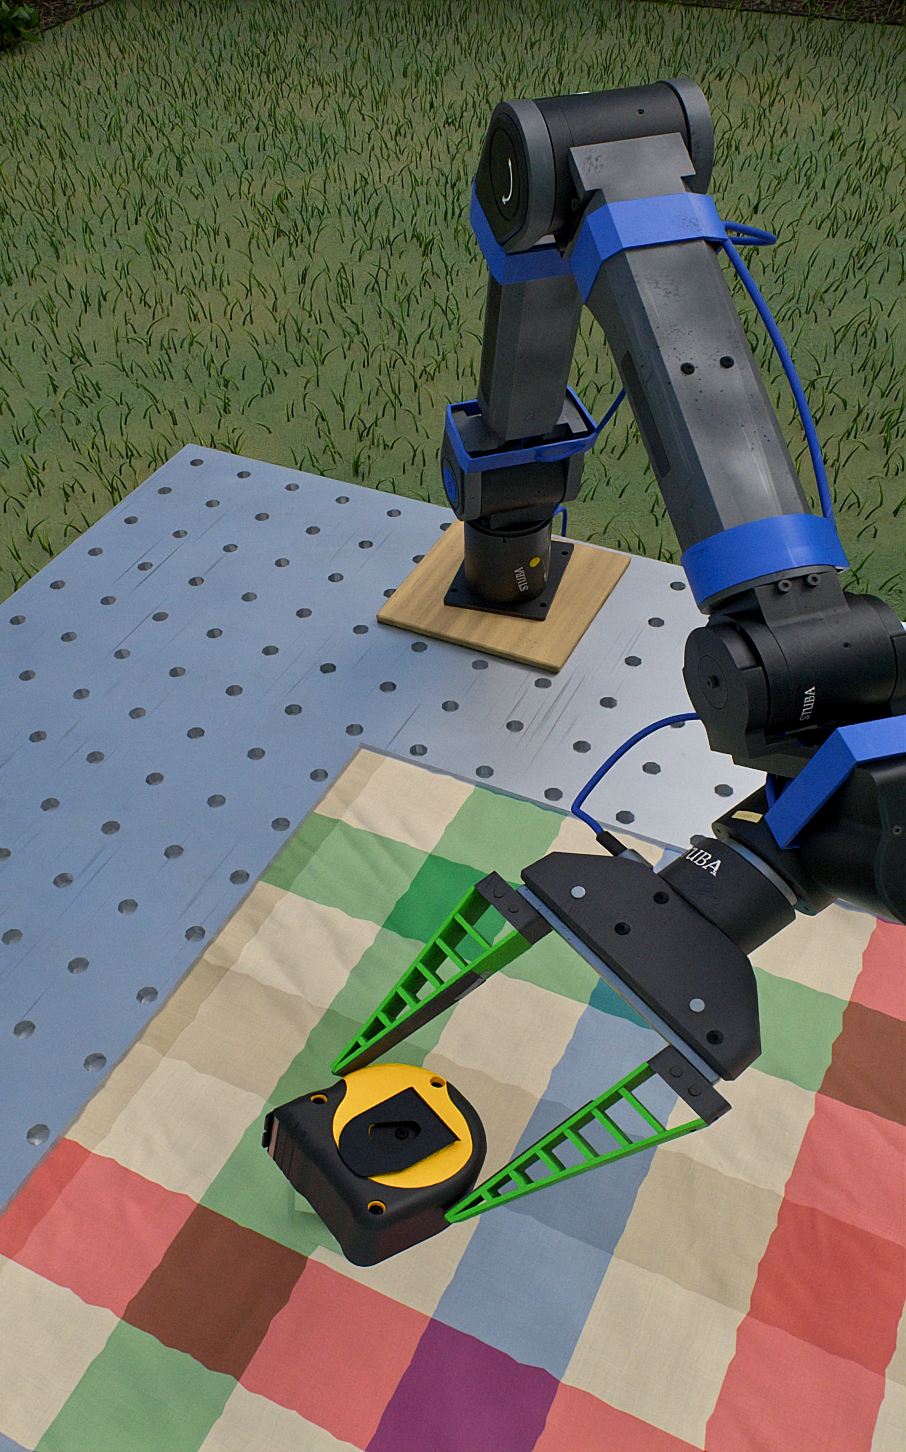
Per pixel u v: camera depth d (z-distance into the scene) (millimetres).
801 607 414
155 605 861
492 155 478
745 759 451
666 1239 539
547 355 619
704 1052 401
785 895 431
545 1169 563
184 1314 524
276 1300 527
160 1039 618
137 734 772
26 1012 633
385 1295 527
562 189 454
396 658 813
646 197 441
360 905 672
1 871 699
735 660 406
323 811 721
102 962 653
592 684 788
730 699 420
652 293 435
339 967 644
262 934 661
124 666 817
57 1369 511
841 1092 584
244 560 893
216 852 703
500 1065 601
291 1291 529
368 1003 628
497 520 756
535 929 458
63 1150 579
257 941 658
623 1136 409
